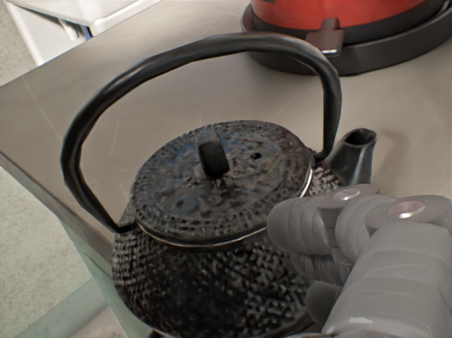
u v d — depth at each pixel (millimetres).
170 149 241
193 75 439
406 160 294
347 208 96
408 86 351
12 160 400
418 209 80
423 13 374
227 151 228
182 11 565
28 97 483
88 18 619
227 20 515
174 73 451
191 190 213
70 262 1327
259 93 390
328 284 141
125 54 509
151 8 596
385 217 83
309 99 367
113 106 429
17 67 1078
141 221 207
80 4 611
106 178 350
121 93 182
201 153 208
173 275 200
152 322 206
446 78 348
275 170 211
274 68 409
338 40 338
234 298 191
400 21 368
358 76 376
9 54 1058
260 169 213
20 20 833
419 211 80
